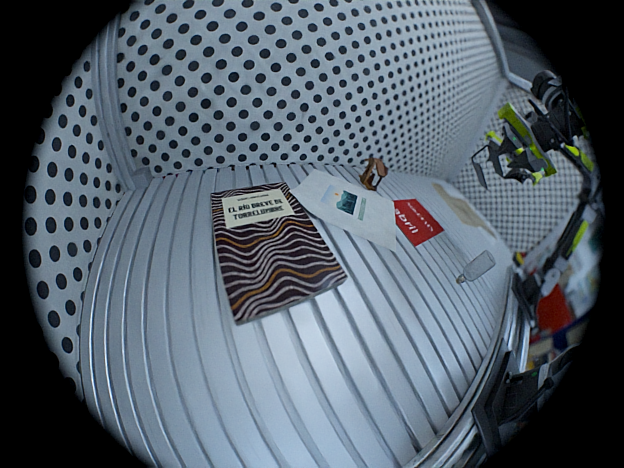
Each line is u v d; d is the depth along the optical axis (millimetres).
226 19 107
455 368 141
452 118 477
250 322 159
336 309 195
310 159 442
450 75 302
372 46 223
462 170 802
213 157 322
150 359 91
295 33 174
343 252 262
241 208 247
